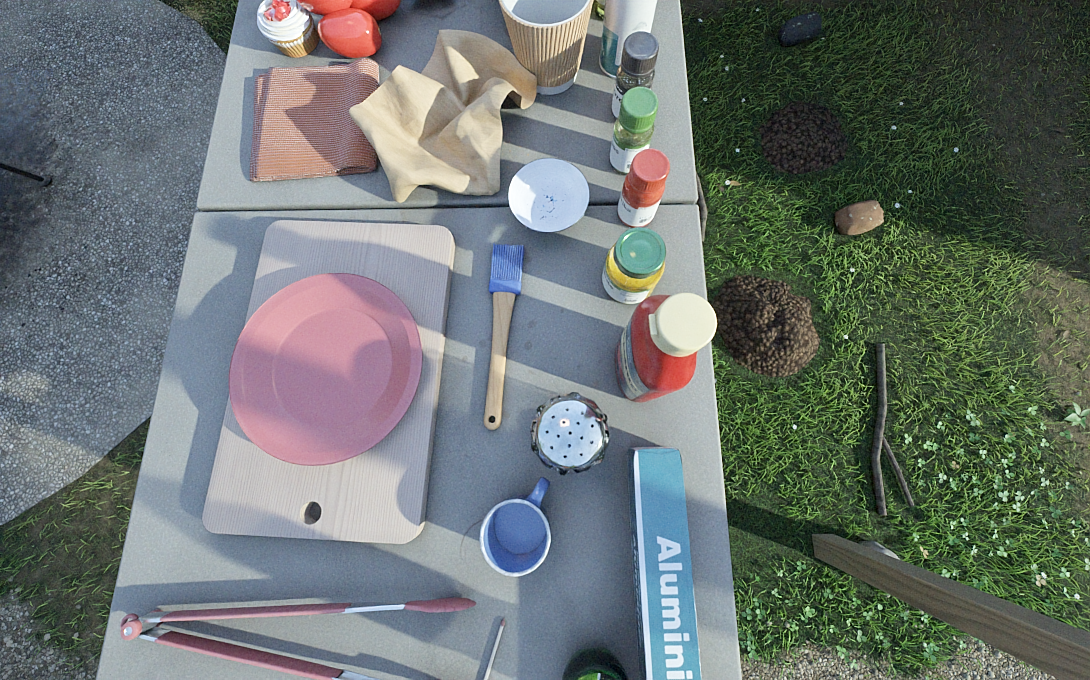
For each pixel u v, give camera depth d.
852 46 1.588
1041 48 1.585
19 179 1.538
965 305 1.363
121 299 1.422
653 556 0.389
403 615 0.424
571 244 0.513
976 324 1.348
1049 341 1.331
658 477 0.405
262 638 0.422
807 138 1.454
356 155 0.527
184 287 0.511
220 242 0.523
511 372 0.479
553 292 0.500
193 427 0.472
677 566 0.387
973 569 1.173
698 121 1.541
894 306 1.367
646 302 0.340
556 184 0.513
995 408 1.279
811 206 1.441
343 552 0.439
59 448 1.312
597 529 0.439
